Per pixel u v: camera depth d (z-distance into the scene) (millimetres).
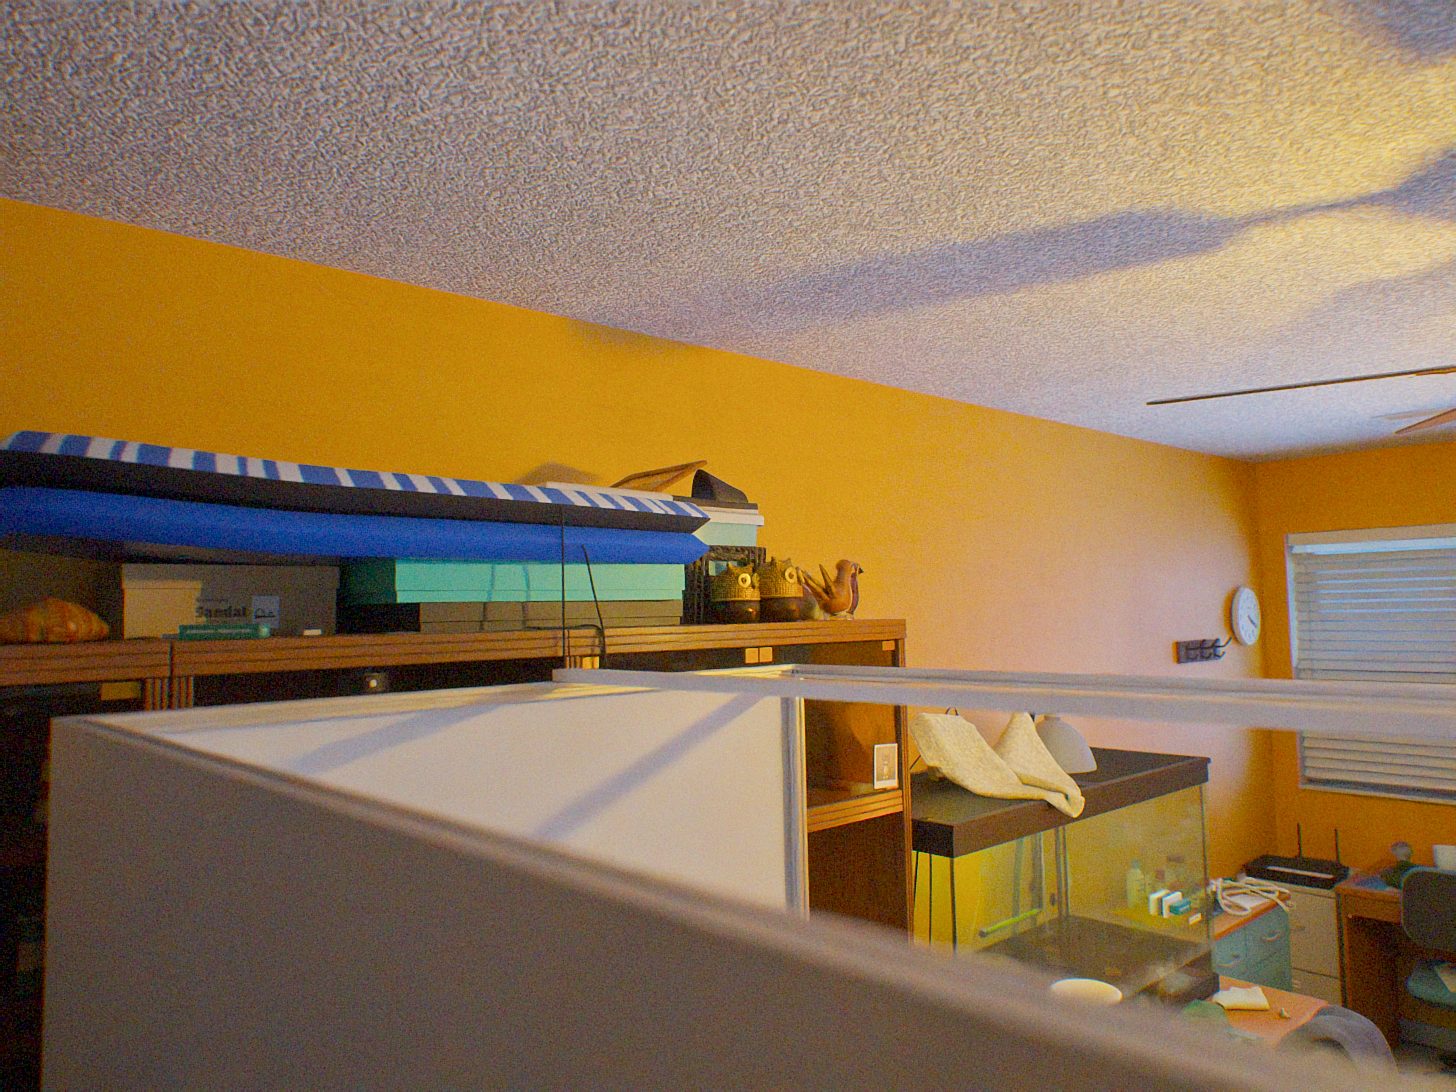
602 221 1672
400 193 1546
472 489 1455
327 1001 473
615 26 1118
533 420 2131
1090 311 2242
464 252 1802
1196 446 4216
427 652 1402
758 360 2593
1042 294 2112
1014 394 3106
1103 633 3699
